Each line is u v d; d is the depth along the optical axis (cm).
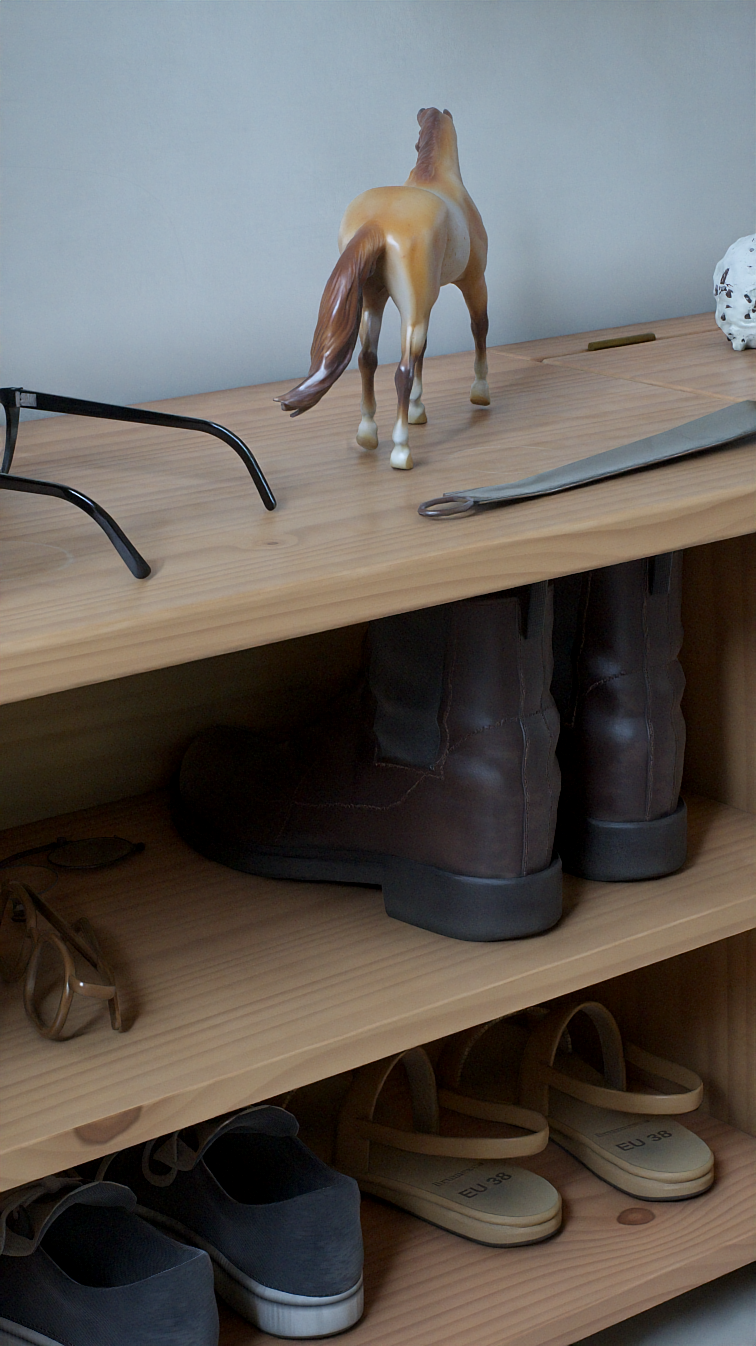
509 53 157.8
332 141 151.4
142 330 146.3
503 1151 139.2
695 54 167.0
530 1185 143.1
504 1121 144.9
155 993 125.3
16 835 145.3
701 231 170.6
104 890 137.6
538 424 139.9
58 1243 136.3
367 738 133.2
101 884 138.4
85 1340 125.9
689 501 124.2
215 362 149.7
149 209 144.9
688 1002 154.3
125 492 126.5
